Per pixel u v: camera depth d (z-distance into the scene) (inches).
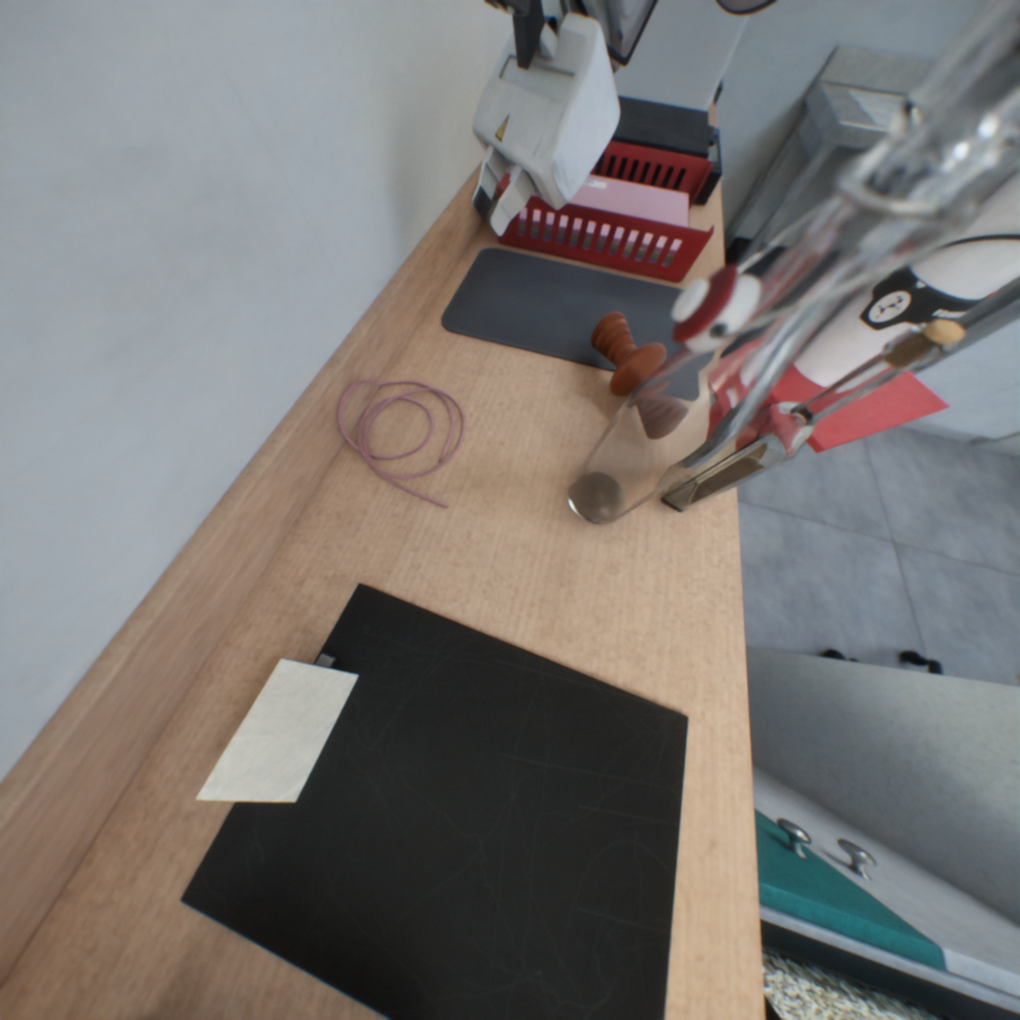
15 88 3.79
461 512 10.61
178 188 5.48
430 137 12.14
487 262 16.89
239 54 5.77
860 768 21.00
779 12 34.00
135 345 5.53
